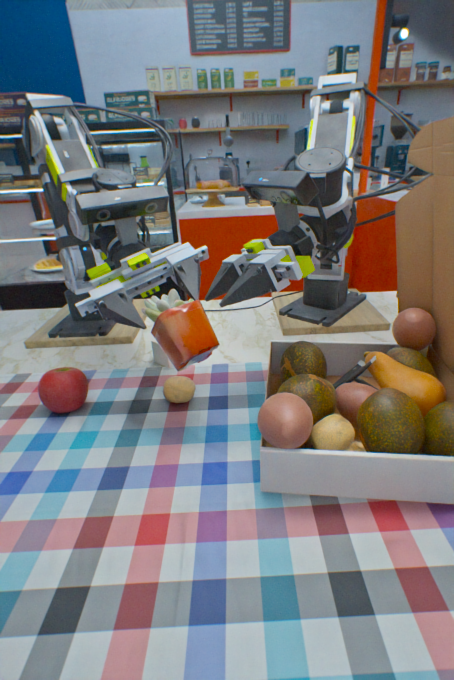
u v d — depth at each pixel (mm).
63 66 3265
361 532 346
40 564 330
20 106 1672
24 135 662
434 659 257
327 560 323
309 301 812
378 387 559
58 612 294
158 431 492
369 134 1573
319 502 379
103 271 490
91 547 343
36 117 598
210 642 271
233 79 3233
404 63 3228
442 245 450
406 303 542
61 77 3301
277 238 473
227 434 482
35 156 686
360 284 1750
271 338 738
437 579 304
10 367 673
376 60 1454
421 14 3215
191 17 3146
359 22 3219
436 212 454
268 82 3239
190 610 291
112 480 417
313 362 507
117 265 514
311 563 321
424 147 452
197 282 493
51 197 684
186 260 504
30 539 353
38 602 301
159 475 422
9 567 329
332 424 369
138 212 498
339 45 3286
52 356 706
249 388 578
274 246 458
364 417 378
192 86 3240
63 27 3144
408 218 486
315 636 272
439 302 488
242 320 827
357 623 278
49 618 290
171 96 3276
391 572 311
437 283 486
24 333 813
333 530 349
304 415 352
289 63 3330
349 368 586
